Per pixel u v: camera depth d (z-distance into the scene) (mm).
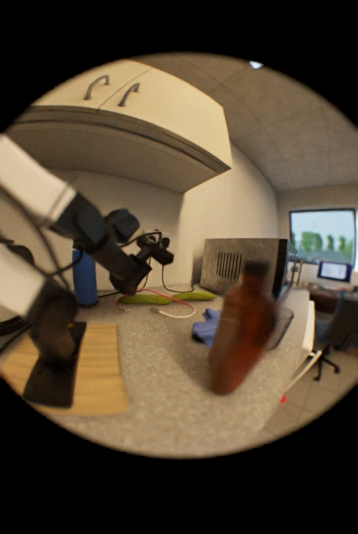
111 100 88
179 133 206
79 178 325
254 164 1135
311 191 1138
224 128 306
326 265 978
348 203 662
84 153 226
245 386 91
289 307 347
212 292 553
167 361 154
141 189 486
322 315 963
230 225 874
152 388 94
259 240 370
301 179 1059
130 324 252
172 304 400
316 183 970
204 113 239
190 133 223
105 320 245
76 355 100
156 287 569
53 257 79
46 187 69
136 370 123
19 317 100
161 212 558
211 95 325
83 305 269
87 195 362
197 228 692
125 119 139
